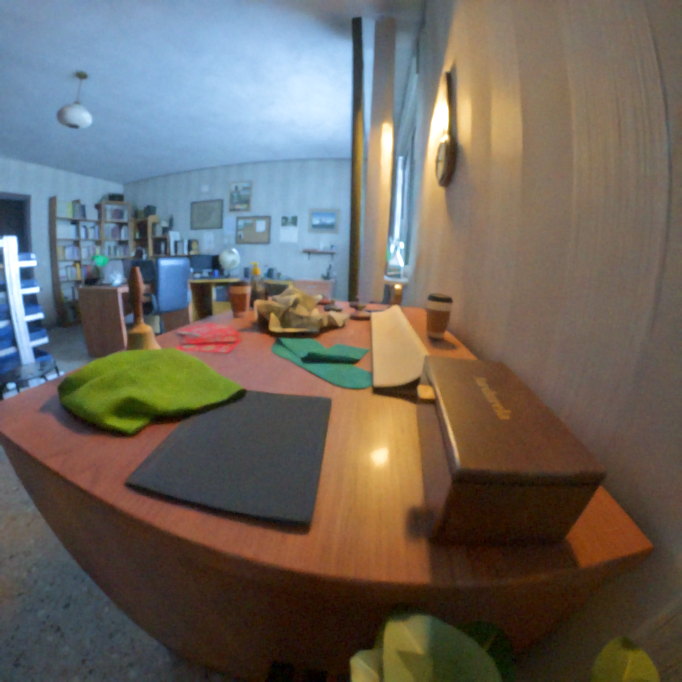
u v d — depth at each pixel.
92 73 1.146
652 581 0.083
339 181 3.563
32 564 0.420
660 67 0.087
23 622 0.252
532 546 0.121
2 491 0.601
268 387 0.342
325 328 0.669
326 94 1.913
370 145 1.194
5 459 0.757
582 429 0.213
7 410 0.186
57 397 0.238
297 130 2.632
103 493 0.139
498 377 0.235
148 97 1.657
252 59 1.410
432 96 0.953
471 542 0.129
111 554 0.185
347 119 2.356
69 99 1.329
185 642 0.275
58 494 0.171
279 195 3.715
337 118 2.344
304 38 1.229
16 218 2.710
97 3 0.619
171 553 0.151
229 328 0.612
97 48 0.936
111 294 1.981
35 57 0.763
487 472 0.116
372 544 0.137
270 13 0.996
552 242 0.289
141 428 0.218
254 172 3.666
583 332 0.231
